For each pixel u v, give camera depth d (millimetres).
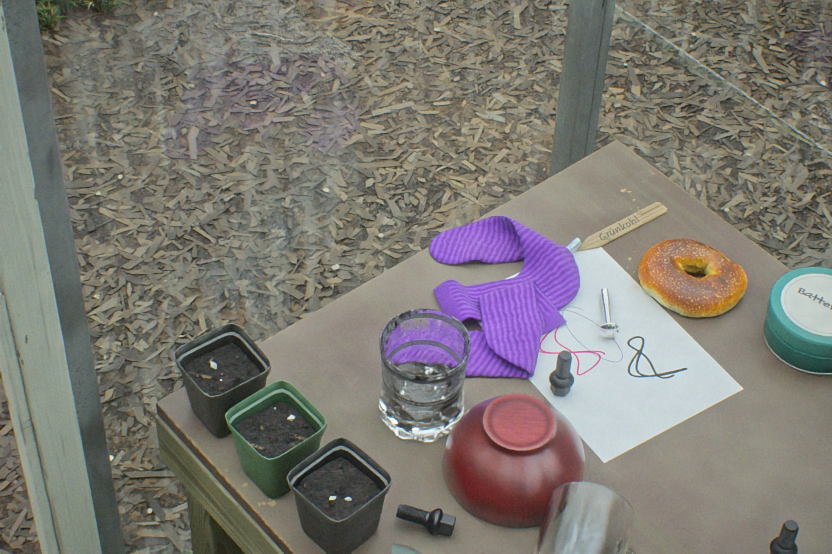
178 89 3091
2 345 1453
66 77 3103
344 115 3056
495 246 1695
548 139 3030
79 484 1640
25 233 1383
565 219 1734
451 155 2988
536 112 3084
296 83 3113
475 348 1597
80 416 1600
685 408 1561
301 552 1434
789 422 1554
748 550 1451
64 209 1417
